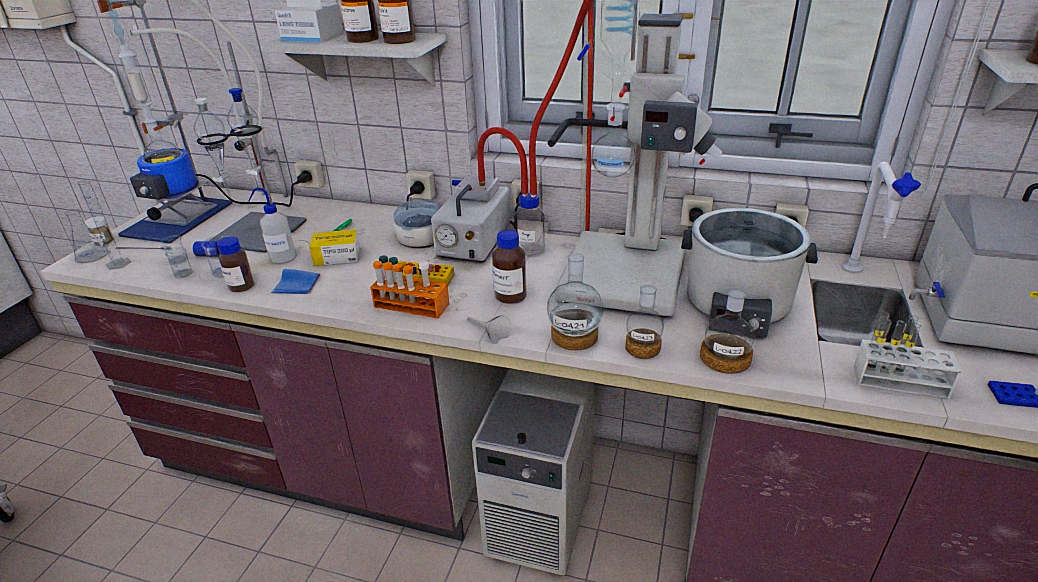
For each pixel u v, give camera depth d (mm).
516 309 1617
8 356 3024
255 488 2304
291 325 1688
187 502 2271
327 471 2028
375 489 2003
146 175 1983
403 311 1620
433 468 1863
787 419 1405
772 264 1416
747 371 1390
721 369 1383
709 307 1537
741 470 1524
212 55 1961
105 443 2527
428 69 1825
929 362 1396
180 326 1855
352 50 1678
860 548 1545
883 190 1712
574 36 1528
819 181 1774
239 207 2184
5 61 2334
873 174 1741
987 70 1483
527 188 1761
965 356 1408
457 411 1882
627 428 2400
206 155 2296
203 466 2231
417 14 1802
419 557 2057
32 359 3000
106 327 1963
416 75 1899
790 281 1466
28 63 2308
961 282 1356
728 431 1473
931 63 1567
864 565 1571
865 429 1381
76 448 2509
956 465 1344
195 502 2270
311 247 1797
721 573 1740
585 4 1430
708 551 1708
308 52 1718
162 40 2091
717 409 1474
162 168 1976
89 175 2520
